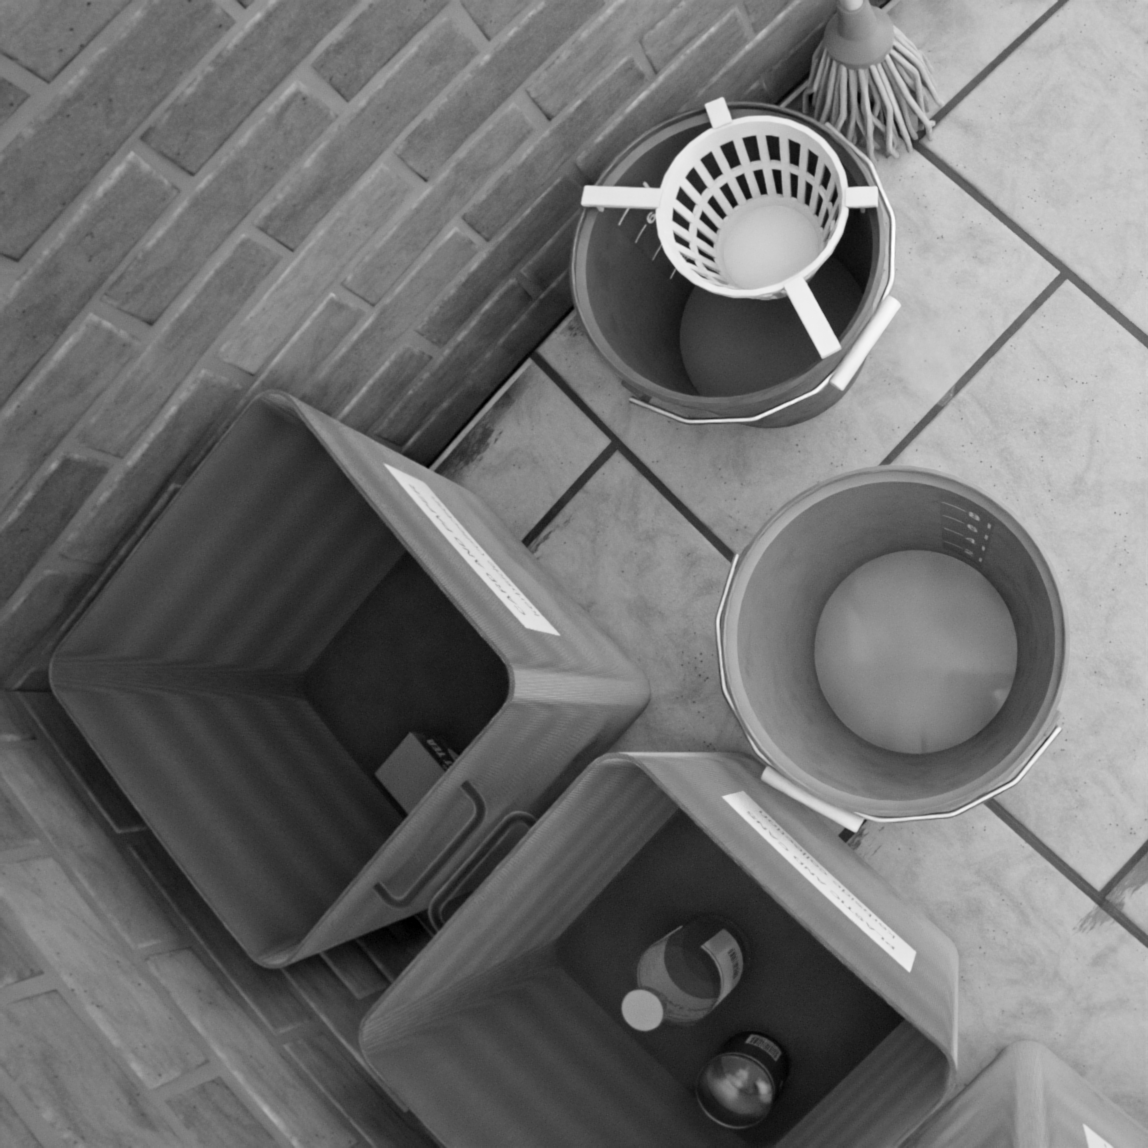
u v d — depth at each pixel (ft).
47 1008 2.225
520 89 3.251
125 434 2.730
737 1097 3.773
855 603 4.190
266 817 3.233
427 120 2.995
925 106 4.485
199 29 2.132
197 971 2.700
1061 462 4.300
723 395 4.326
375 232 3.146
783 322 4.375
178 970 2.640
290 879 3.081
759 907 3.985
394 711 4.098
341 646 4.141
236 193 2.552
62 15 1.847
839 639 4.168
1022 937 4.000
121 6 1.935
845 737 3.968
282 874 3.066
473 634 4.154
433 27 2.764
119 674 3.062
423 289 3.531
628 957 3.945
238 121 2.400
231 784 3.202
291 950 2.793
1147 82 4.573
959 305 4.409
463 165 3.273
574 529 4.256
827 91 4.254
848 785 3.399
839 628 4.175
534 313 4.201
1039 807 4.082
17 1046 2.108
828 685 4.138
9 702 2.868
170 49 2.101
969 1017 3.946
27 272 2.146
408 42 2.726
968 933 4.002
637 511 4.269
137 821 2.977
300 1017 2.918
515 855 2.730
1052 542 4.248
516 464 4.300
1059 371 4.361
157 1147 2.168
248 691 3.732
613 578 4.224
